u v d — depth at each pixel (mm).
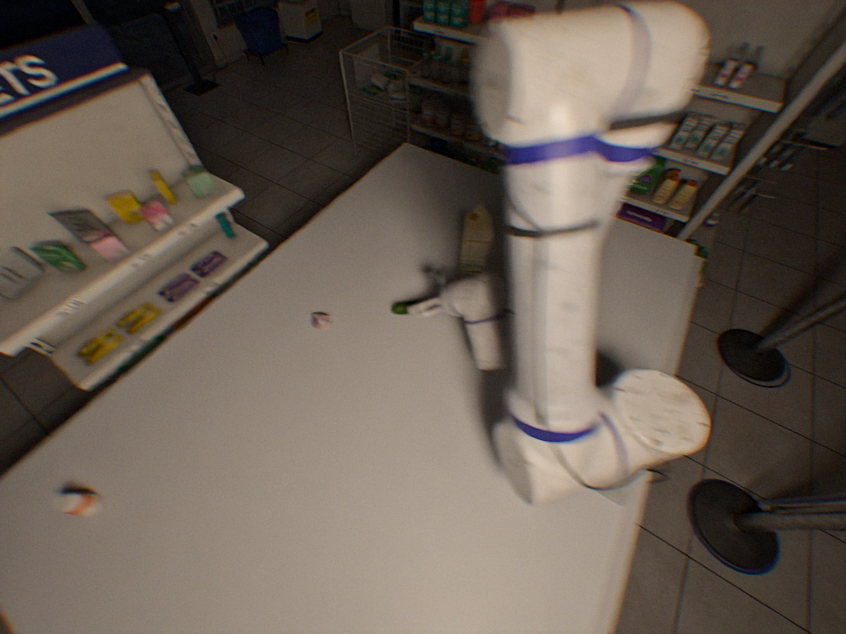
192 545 758
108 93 921
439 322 1079
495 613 689
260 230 2479
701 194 1872
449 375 978
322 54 4245
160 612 696
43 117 829
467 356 1011
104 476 839
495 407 925
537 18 359
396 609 694
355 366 997
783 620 1269
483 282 794
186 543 761
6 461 1612
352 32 4651
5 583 725
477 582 717
